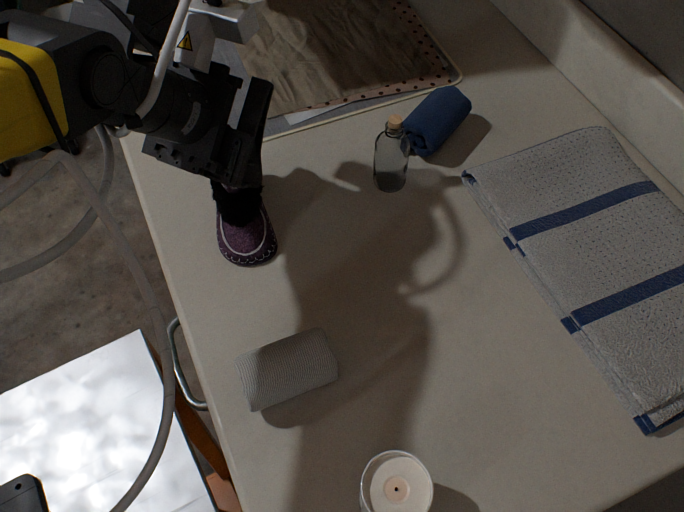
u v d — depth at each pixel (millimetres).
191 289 617
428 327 590
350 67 798
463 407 545
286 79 786
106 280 1671
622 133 728
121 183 1868
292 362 514
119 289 1655
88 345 1561
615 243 620
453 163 710
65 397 623
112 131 452
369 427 536
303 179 699
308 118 749
